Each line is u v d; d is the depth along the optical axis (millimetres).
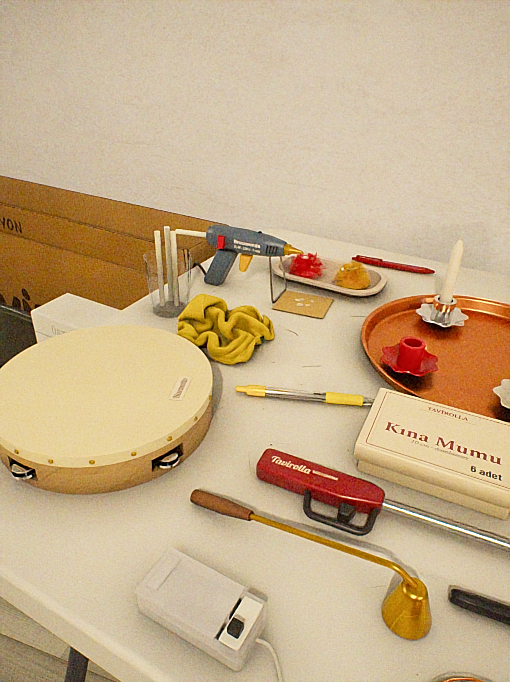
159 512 402
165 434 416
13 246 1175
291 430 487
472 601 335
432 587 354
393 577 359
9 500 408
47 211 1283
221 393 533
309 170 926
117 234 982
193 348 526
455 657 315
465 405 524
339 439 478
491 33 709
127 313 673
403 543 383
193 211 1093
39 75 1133
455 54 740
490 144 769
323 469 422
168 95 998
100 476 406
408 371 565
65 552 370
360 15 777
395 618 323
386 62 788
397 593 323
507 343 630
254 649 316
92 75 1064
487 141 769
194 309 617
